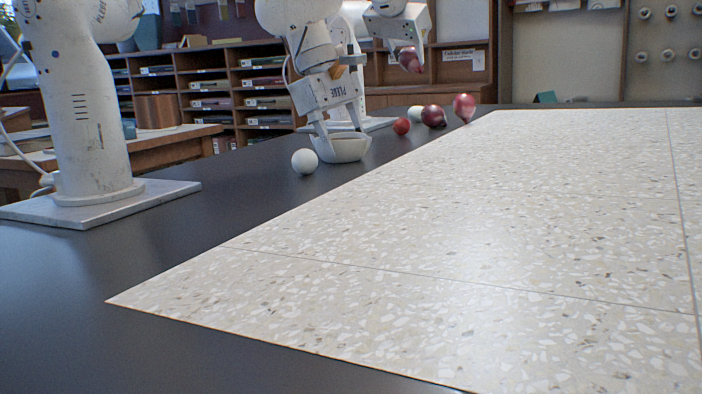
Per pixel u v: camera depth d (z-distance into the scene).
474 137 1.123
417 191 0.725
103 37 0.757
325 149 0.945
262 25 0.844
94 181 0.740
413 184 0.765
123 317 0.419
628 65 2.713
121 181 0.766
